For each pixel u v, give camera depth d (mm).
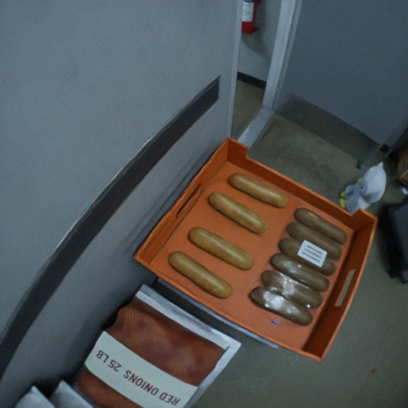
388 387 756
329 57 1210
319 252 756
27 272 348
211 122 810
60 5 182
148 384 499
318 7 974
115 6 254
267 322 689
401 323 1013
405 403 577
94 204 465
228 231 853
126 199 580
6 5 115
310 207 897
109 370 512
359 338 1021
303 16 1087
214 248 780
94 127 370
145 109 469
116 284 765
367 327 1050
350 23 929
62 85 267
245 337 1096
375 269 1241
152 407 455
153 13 324
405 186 1556
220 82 704
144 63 388
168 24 372
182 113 597
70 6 195
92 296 639
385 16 731
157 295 946
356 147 1593
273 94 1785
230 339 850
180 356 553
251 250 817
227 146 916
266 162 1651
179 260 757
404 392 664
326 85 1389
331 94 1417
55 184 346
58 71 247
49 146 301
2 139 217
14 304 327
